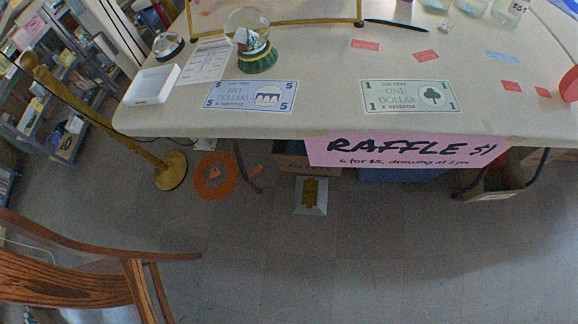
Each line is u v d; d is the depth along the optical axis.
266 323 0.729
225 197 1.032
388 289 0.729
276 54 0.349
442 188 0.885
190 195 1.063
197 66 0.384
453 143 0.270
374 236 0.847
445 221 0.812
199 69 0.378
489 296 0.592
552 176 0.740
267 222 0.947
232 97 0.327
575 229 0.545
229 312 0.764
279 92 0.317
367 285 0.754
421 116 0.264
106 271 0.486
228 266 0.869
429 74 0.296
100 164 1.286
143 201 1.084
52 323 0.633
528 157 0.722
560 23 0.349
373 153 0.328
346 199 0.945
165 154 1.190
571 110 0.213
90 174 1.260
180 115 0.330
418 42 0.334
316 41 0.364
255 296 0.792
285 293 0.786
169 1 0.661
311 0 0.447
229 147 1.167
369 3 0.414
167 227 0.992
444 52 0.316
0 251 0.116
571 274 0.442
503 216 0.745
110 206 1.099
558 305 0.400
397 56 0.322
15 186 1.474
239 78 0.346
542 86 0.251
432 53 0.317
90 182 1.223
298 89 0.315
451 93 0.274
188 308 0.781
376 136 0.281
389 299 0.707
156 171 1.133
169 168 1.099
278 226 0.932
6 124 0.636
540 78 0.260
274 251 0.880
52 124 1.822
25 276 0.147
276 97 0.313
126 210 1.070
